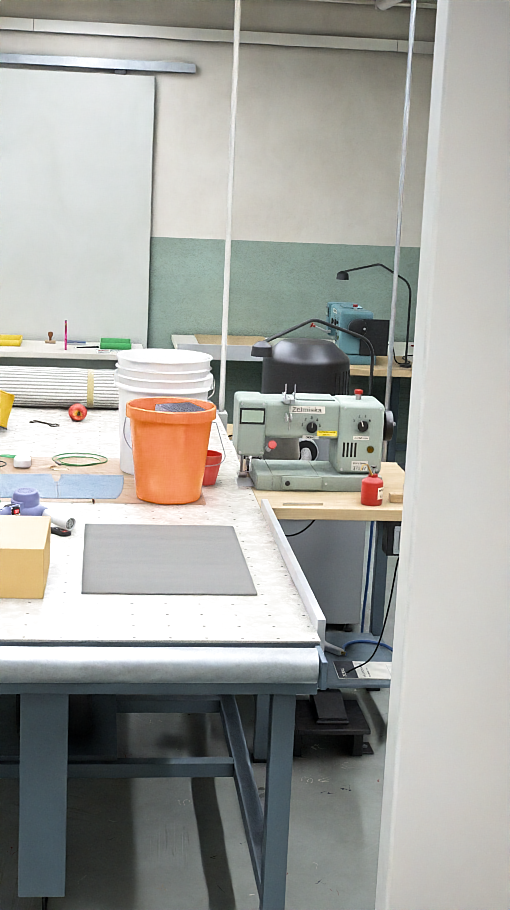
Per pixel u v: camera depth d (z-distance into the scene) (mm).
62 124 7509
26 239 7614
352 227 7856
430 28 7674
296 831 3732
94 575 3226
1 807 3790
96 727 3823
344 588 5306
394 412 7406
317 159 7755
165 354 4458
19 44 7450
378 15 7628
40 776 2904
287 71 7636
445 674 1091
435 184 1012
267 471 4209
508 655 1093
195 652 2775
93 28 7437
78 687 2830
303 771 4105
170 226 7741
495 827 1123
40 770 2901
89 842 3619
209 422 3940
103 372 5377
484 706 1100
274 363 5227
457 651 1088
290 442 4460
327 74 7664
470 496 1062
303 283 7891
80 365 7792
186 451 3898
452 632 1084
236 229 7785
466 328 1034
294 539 5243
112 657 2746
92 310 7735
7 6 7403
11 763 3606
